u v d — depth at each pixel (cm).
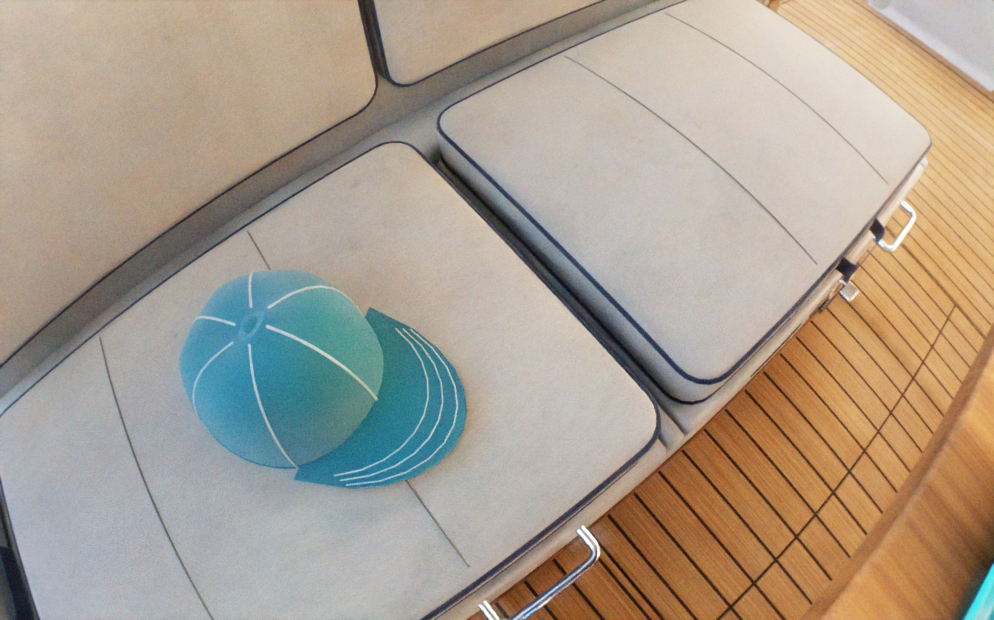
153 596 38.7
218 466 43.9
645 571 80.6
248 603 38.9
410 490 42.9
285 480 43.3
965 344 93.0
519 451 44.2
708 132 58.5
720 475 86.7
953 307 97.9
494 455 44.0
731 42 67.3
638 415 45.4
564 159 57.9
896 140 59.3
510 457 44.0
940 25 139.4
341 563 40.5
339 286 51.7
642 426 45.0
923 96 131.7
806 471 85.4
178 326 51.2
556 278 58.5
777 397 92.1
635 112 60.4
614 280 51.5
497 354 48.0
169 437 45.3
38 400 48.5
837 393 91.3
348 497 42.7
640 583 79.8
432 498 42.7
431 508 42.4
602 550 82.8
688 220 53.3
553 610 78.9
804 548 79.2
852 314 98.6
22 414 47.8
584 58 66.6
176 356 49.4
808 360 94.9
